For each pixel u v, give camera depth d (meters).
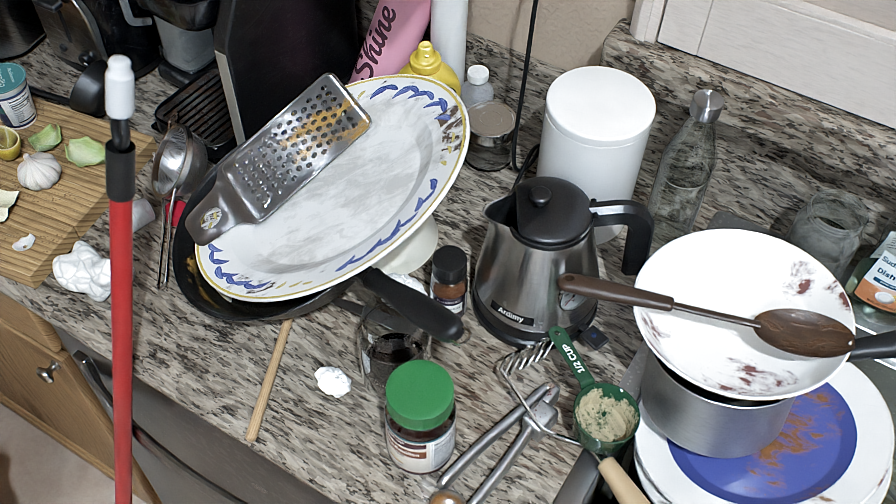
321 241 1.017
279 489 1.089
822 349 0.878
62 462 1.926
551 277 0.960
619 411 0.969
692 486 0.936
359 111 1.076
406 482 0.946
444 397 0.865
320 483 0.951
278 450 0.970
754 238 0.979
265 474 1.076
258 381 1.020
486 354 1.047
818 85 0.985
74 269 1.056
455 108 0.975
